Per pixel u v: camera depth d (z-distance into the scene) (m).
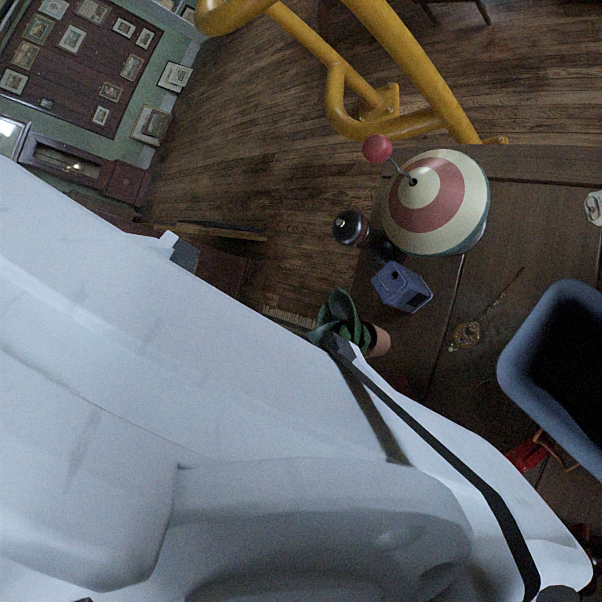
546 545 0.051
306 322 1.734
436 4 1.541
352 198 1.695
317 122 1.993
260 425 0.058
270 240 2.049
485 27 1.322
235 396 0.058
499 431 0.422
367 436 0.072
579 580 0.053
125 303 0.057
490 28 1.303
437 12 1.529
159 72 3.740
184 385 0.054
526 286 0.437
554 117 1.078
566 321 0.363
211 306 0.076
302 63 2.252
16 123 2.636
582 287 0.279
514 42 1.215
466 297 0.496
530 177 0.453
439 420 0.110
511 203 0.469
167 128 3.842
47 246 0.053
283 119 2.236
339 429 0.068
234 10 0.682
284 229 1.985
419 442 0.086
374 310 0.601
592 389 0.349
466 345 0.479
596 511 0.309
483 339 0.466
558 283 0.294
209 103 3.173
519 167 0.467
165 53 3.714
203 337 0.065
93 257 0.060
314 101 2.058
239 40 3.143
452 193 0.408
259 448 0.053
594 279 0.375
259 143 2.363
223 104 2.941
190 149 3.182
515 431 0.407
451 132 1.051
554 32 1.086
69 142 3.265
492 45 1.289
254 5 0.660
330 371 0.089
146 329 0.055
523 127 1.163
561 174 0.421
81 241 0.061
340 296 0.496
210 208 2.620
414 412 0.102
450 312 0.511
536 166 0.448
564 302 0.309
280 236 1.996
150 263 0.074
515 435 0.406
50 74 2.891
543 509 0.087
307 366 0.083
